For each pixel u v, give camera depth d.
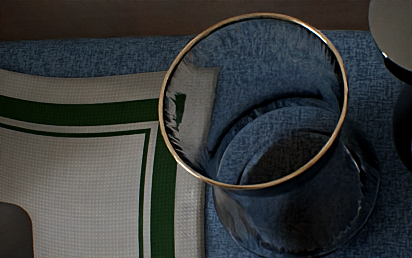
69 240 0.388
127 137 0.400
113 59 0.417
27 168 0.406
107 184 0.394
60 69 0.423
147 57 0.413
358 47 0.389
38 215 0.396
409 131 0.329
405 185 0.361
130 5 0.474
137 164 0.393
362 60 0.387
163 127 0.296
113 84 0.411
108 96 0.410
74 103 0.413
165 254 0.375
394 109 0.343
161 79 0.406
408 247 0.352
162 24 0.488
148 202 0.385
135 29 0.496
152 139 0.396
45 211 0.396
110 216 0.388
